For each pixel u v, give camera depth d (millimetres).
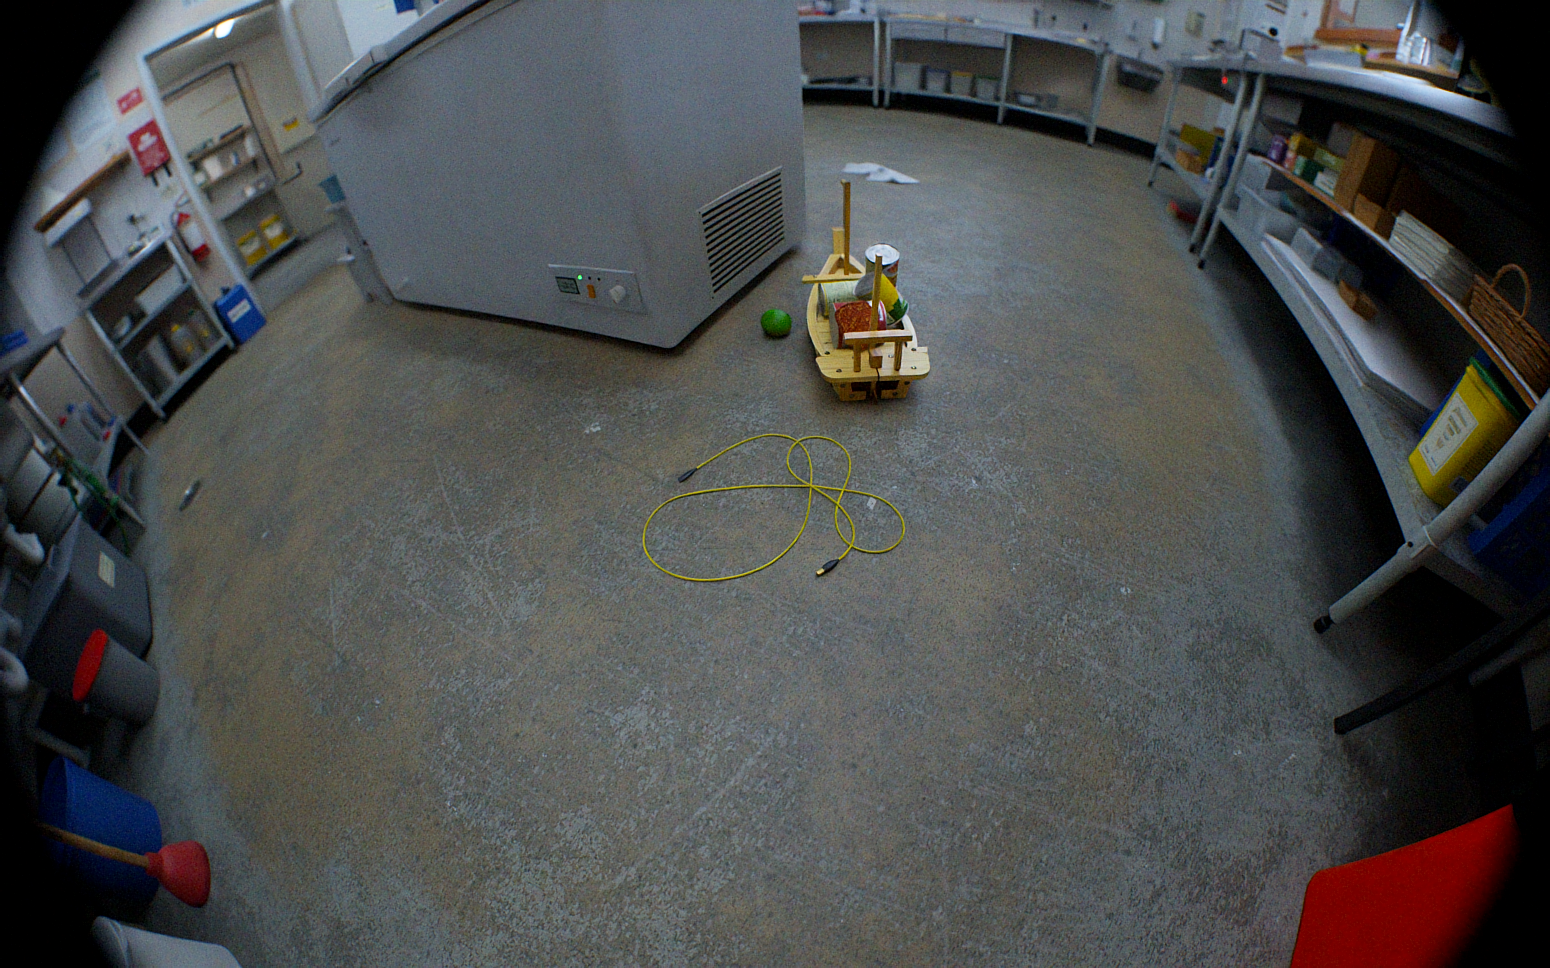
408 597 705
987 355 1029
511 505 823
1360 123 647
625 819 503
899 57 3563
